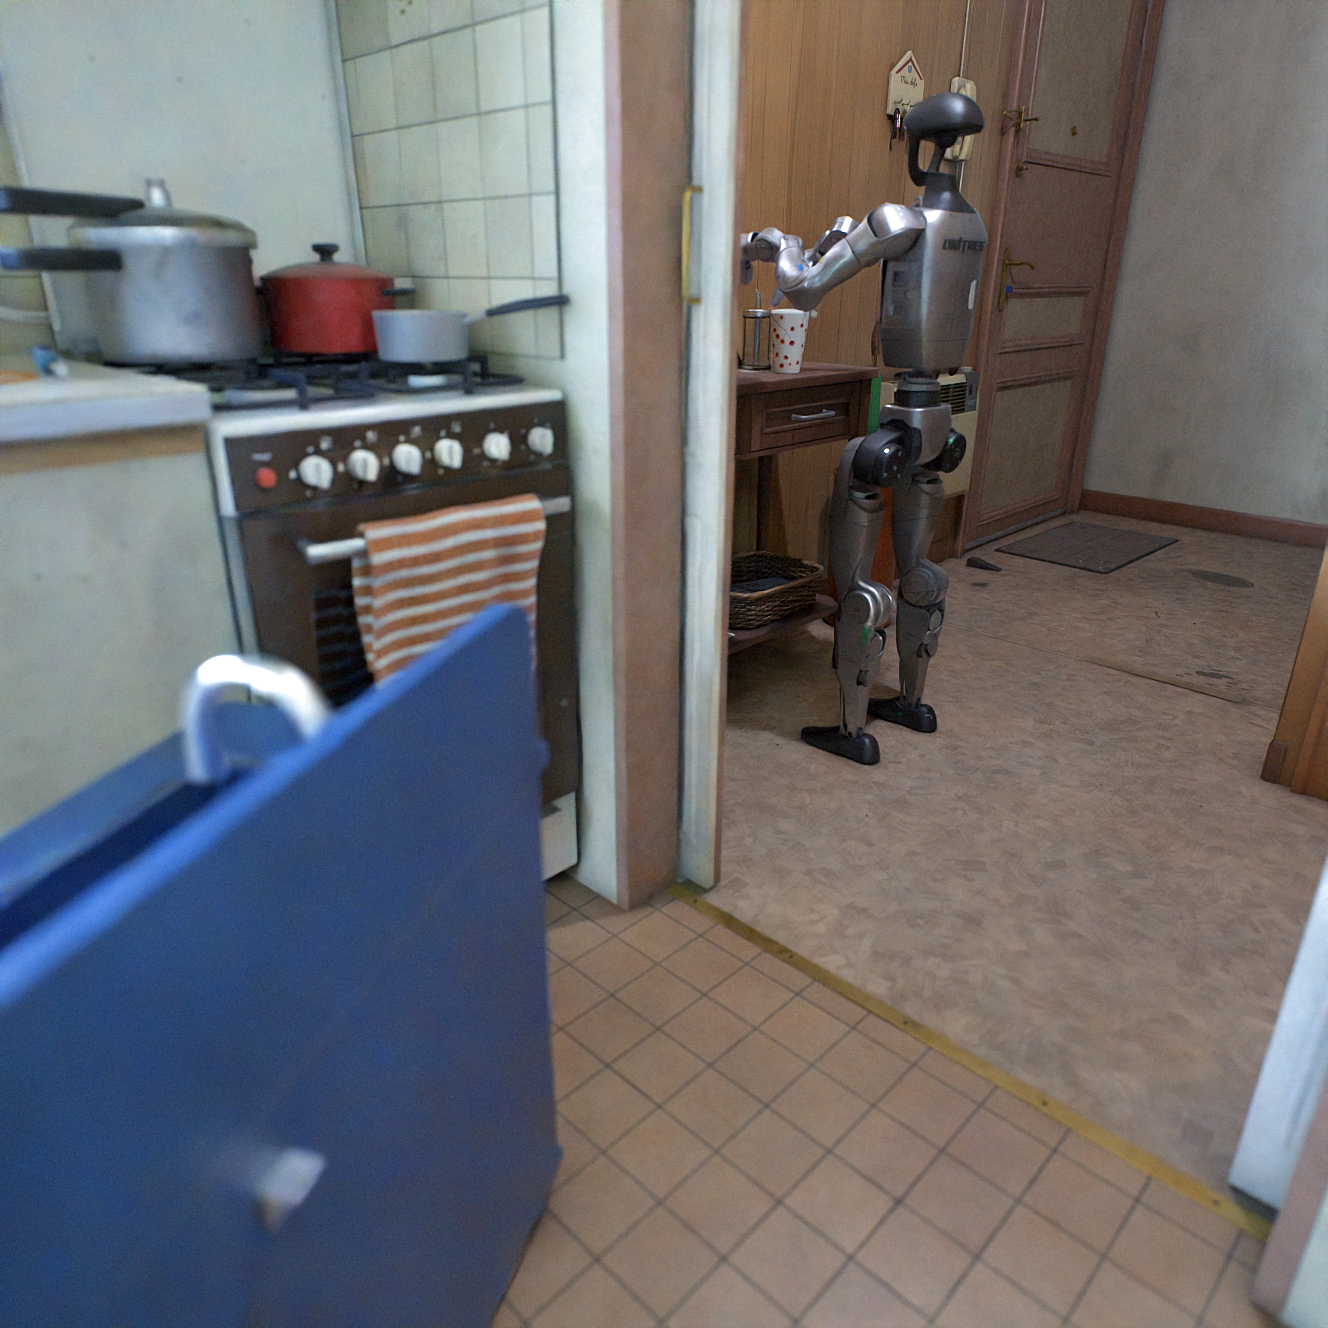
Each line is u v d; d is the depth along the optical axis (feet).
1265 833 6.223
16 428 3.073
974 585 11.130
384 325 4.392
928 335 6.064
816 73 8.124
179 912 1.547
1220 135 12.262
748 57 7.534
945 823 6.323
